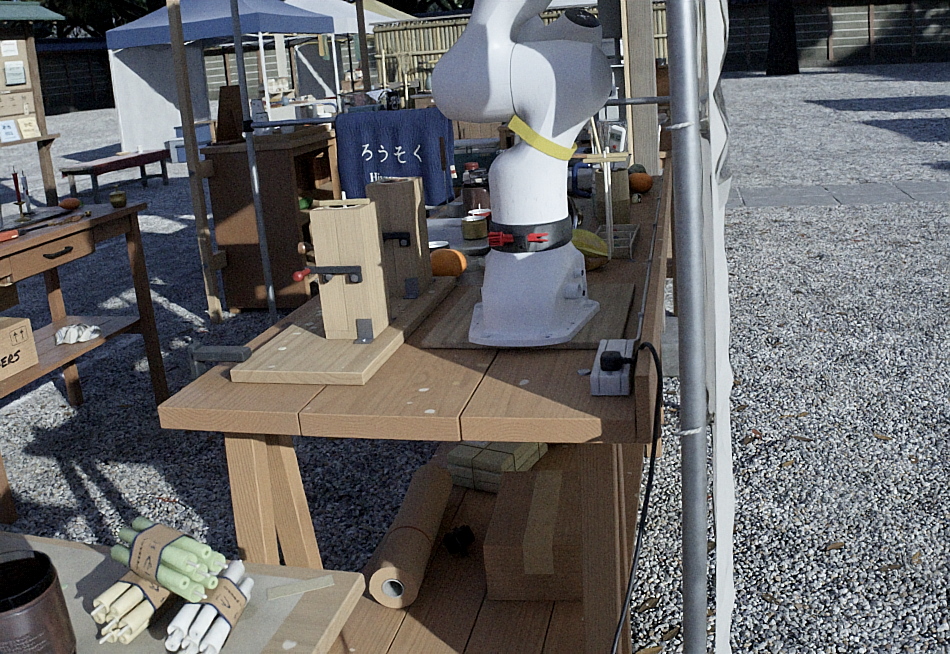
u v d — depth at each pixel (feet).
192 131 12.600
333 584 2.531
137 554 2.254
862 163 24.791
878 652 4.983
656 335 3.431
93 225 8.504
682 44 2.317
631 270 4.747
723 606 2.980
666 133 11.464
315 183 16.837
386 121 8.699
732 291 12.978
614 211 5.782
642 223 5.981
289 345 3.678
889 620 5.288
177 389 10.570
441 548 4.952
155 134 41.051
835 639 5.151
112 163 28.357
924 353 9.843
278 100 38.395
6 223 8.429
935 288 12.270
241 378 3.410
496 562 4.359
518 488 4.913
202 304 14.480
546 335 3.576
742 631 5.360
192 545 2.245
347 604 2.457
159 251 19.278
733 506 2.958
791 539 6.361
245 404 3.188
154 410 9.819
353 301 3.666
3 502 7.127
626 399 3.005
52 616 2.076
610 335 3.588
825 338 10.651
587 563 3.231
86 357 11.939
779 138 32.254
